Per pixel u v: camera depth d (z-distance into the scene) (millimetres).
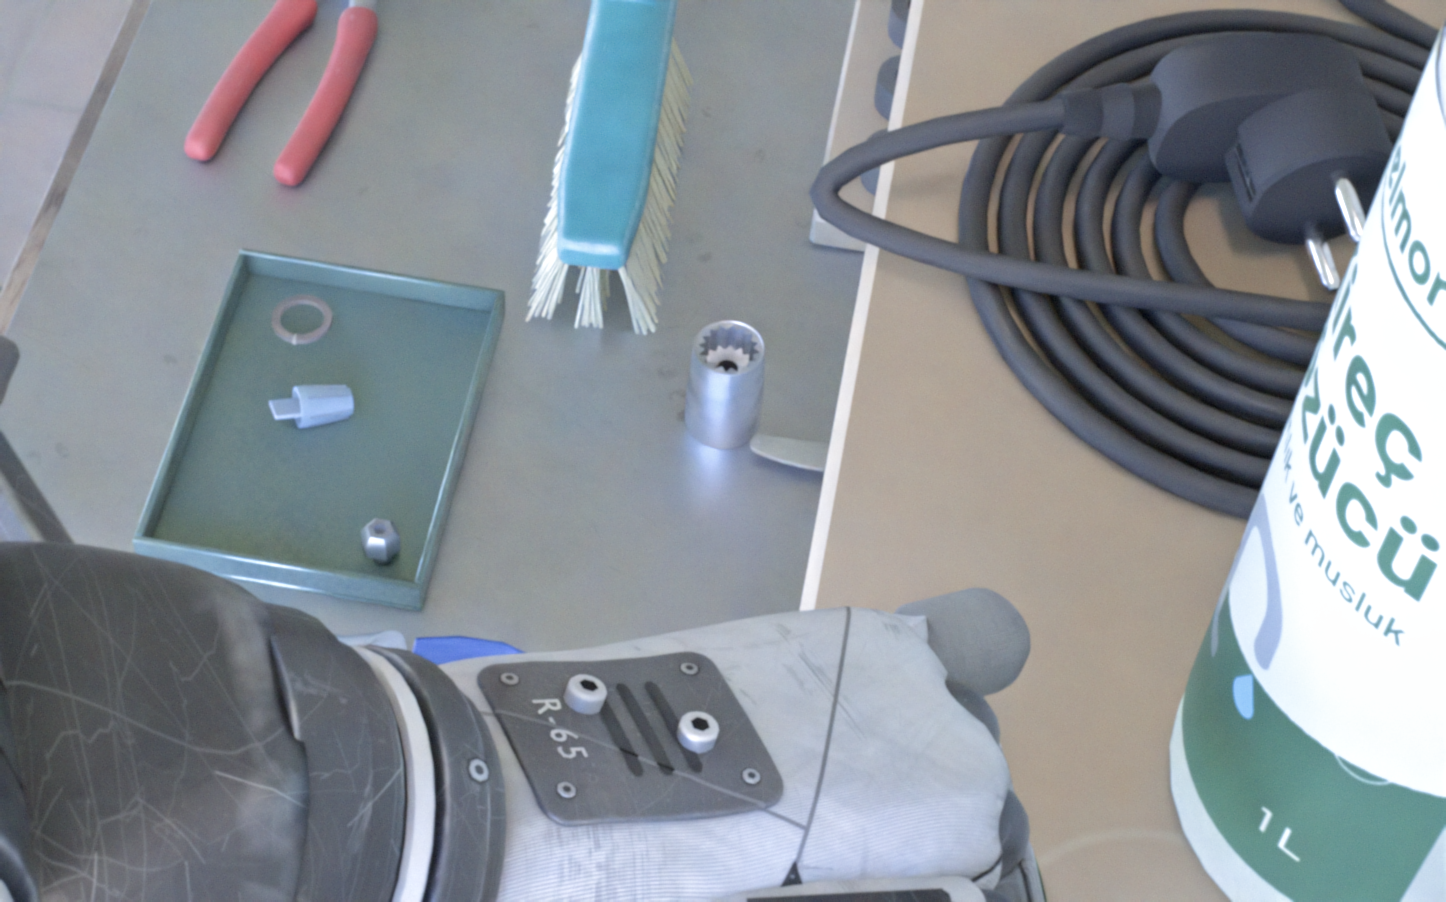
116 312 1055
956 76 640
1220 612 482
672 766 387
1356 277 401
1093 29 652
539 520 1004
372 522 973
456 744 363
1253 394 576
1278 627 447
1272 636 450
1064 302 590
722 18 1175
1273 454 569
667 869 378
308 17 1148
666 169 1102
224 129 1108
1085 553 555
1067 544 557
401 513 999
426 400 1032
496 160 1116
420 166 1112
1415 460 391
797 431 1037
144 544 970
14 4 2351
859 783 396
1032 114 593
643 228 1067
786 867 387
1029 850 415
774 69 1158
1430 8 663
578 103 1057
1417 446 389
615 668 403
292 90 1134
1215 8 659
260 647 350
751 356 1011
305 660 351
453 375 1041
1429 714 425
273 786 335
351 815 343
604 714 391
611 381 1047
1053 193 609
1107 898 506
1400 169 380
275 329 1047
